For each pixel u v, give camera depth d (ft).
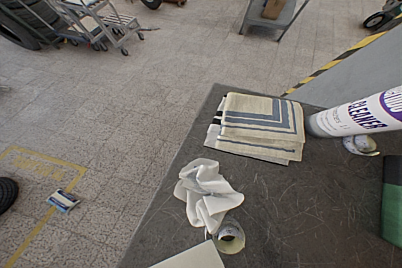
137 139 3.666
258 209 0.672
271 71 4.925
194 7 6.571
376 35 1.587
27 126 3.713
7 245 2.661
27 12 4.108
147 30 5.672
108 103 4.113
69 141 3.577
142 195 3.107
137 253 0.586
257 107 0.826
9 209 2.908
